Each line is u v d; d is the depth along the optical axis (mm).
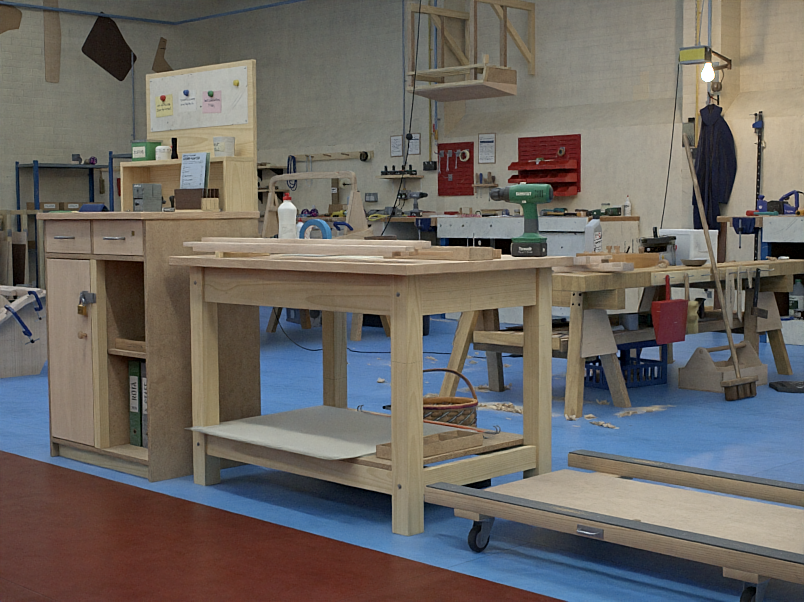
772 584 3164
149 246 4363
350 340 9258
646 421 5618
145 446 4646
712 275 6358
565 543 3568
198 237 4510
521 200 4033
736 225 8885
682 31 10369
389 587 3162
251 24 14326
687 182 10072
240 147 4724
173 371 4459
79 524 3826
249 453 4180
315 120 13643
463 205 11788
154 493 4242
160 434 4431
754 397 6313
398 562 3387
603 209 10120
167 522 3843
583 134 10768
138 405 4663
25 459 4847
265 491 4261
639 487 3679
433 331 9909
